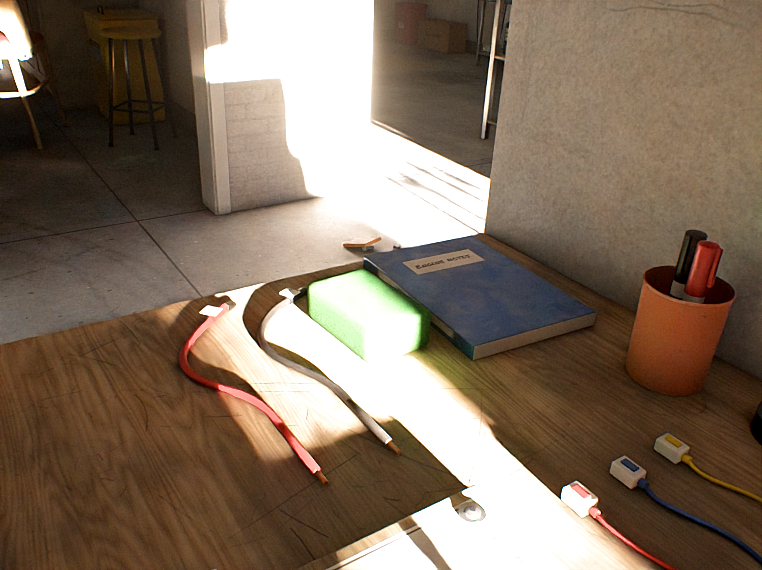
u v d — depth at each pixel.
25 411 0.518
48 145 3.697
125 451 0.484
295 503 0.447
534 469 0.487
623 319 0.690
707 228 0.619
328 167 3.133
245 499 0.448
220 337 0.624
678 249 0.649
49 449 0.482
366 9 2.900
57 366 0.572
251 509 0.441
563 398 0.565
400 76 6.011
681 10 0.594
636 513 0.453
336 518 0.437
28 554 0.402
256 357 0.598
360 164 3.210
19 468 0.464
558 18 0.708
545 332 0.642
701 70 0.591
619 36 0.652
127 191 3.119
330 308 0.617
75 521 0.425
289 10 2.729
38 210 2.867
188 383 0.559
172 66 4.075
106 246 2.580
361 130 3.135
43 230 2.686
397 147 3.978
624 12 0.642
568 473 0.485
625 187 0.684
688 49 0.597
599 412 0.550
